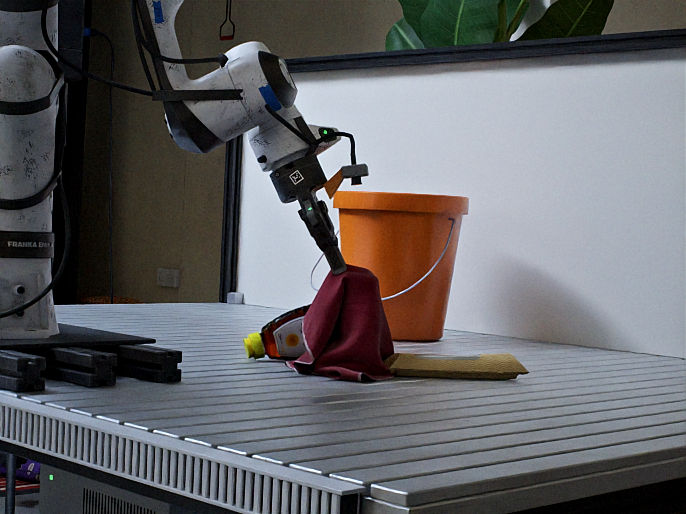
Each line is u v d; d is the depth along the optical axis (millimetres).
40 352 1708
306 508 1131
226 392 1643
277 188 1899
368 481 1130
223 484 1211
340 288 1879
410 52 2813
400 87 2874
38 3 1757
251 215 3226
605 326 2487
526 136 2626
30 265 1760
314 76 3071
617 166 2472
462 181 2745
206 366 1908
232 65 1810
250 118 1811
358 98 2966
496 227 2679
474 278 2718
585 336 2520
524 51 2595
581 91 2532
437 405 1617
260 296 3198
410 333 2446
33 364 1568
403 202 2398
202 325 2586
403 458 1246
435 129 2800
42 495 2536
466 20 3021
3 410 1495
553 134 2579
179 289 6536
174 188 6576
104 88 7043
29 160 1746
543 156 2596
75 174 6453
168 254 6606
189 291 6477
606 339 2485
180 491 1255
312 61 3034
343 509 1107
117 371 1762
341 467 1186
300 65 3071
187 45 6514
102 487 2391
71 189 6432
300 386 1735
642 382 1964
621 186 2465
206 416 1443
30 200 1748
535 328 2605
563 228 2559
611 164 2482
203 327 2543
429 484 1128
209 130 1804
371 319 1863
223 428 1369
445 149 2779
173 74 1808
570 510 1263
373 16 5573
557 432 1447
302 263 3093
